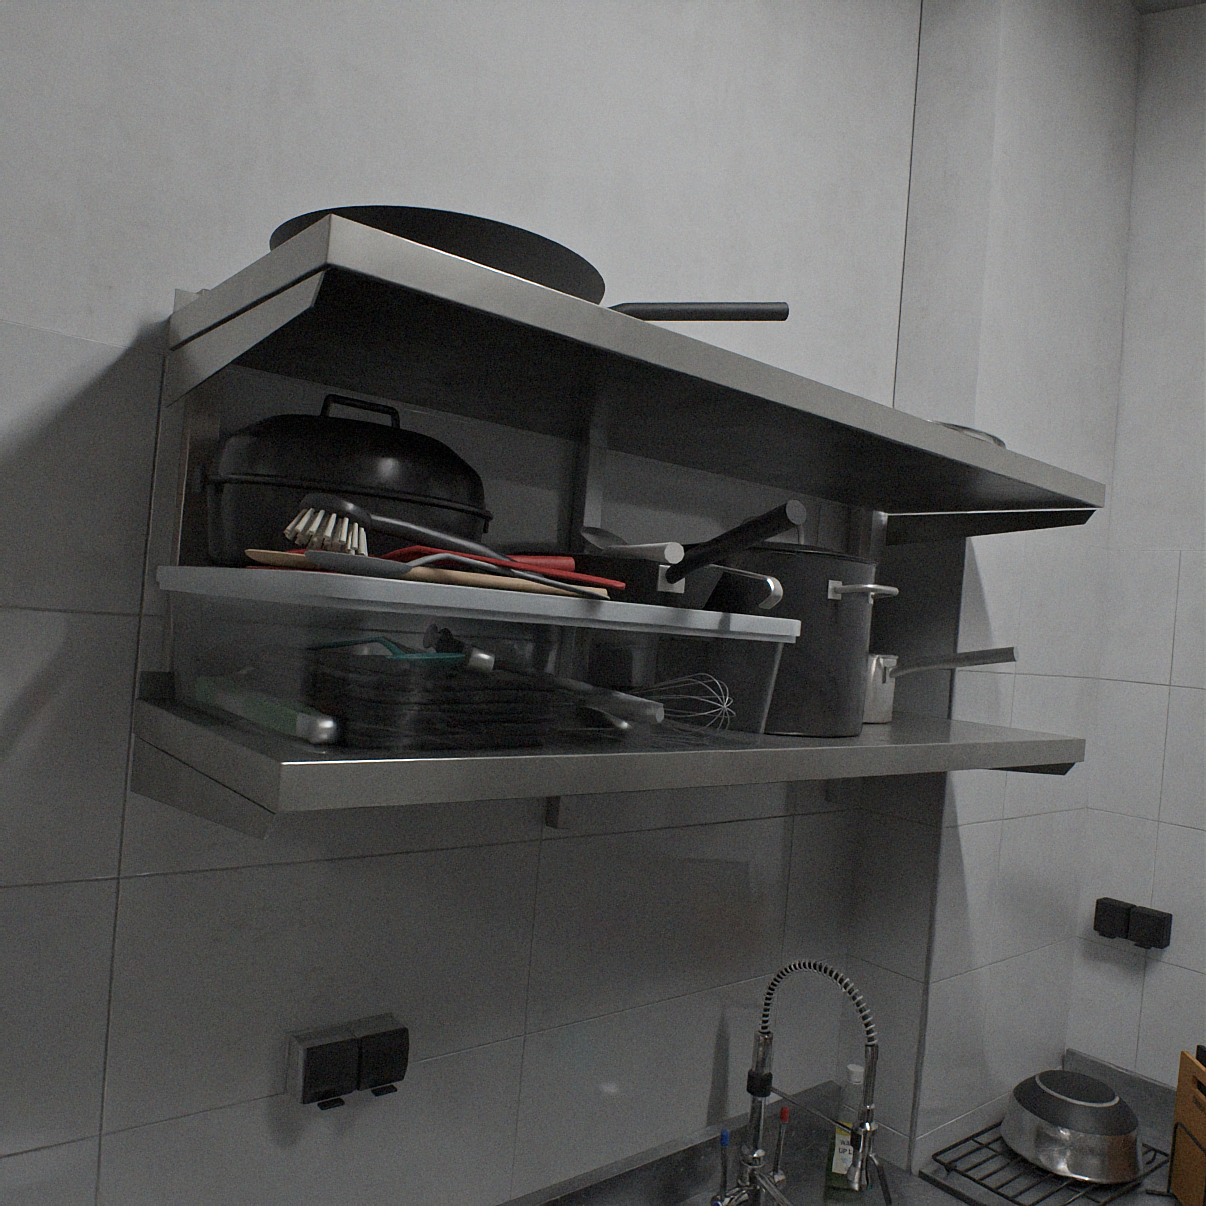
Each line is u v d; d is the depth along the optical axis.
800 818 1.893
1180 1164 1.796
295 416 1.006
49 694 1.062
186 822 1.162
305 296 0.795
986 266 1.887
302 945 1.261
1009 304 1.947
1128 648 2.224
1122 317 2.280
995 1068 2.052
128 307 1.099
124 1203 1.132
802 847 1.902
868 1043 1.510
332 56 1.235
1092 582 2.226
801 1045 1.931
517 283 0.876
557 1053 1.539
